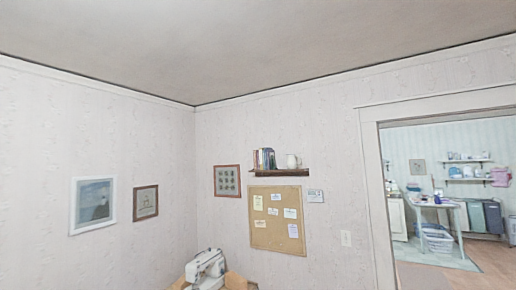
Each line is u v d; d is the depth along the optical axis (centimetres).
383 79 150.7
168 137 205.2
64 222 131.1
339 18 100.2
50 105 130.8
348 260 153.6
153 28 100.5
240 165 204.9
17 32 98.3
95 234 144.8
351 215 154.7
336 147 163.0
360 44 124.6
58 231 128.3
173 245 198.2
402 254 378.0
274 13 94.5
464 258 348.6
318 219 165.8
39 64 127.9
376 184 146.8
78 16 90.1
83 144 143.9
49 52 116.1
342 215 157.6
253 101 202.7
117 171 161.3
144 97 185.6
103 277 146.4
